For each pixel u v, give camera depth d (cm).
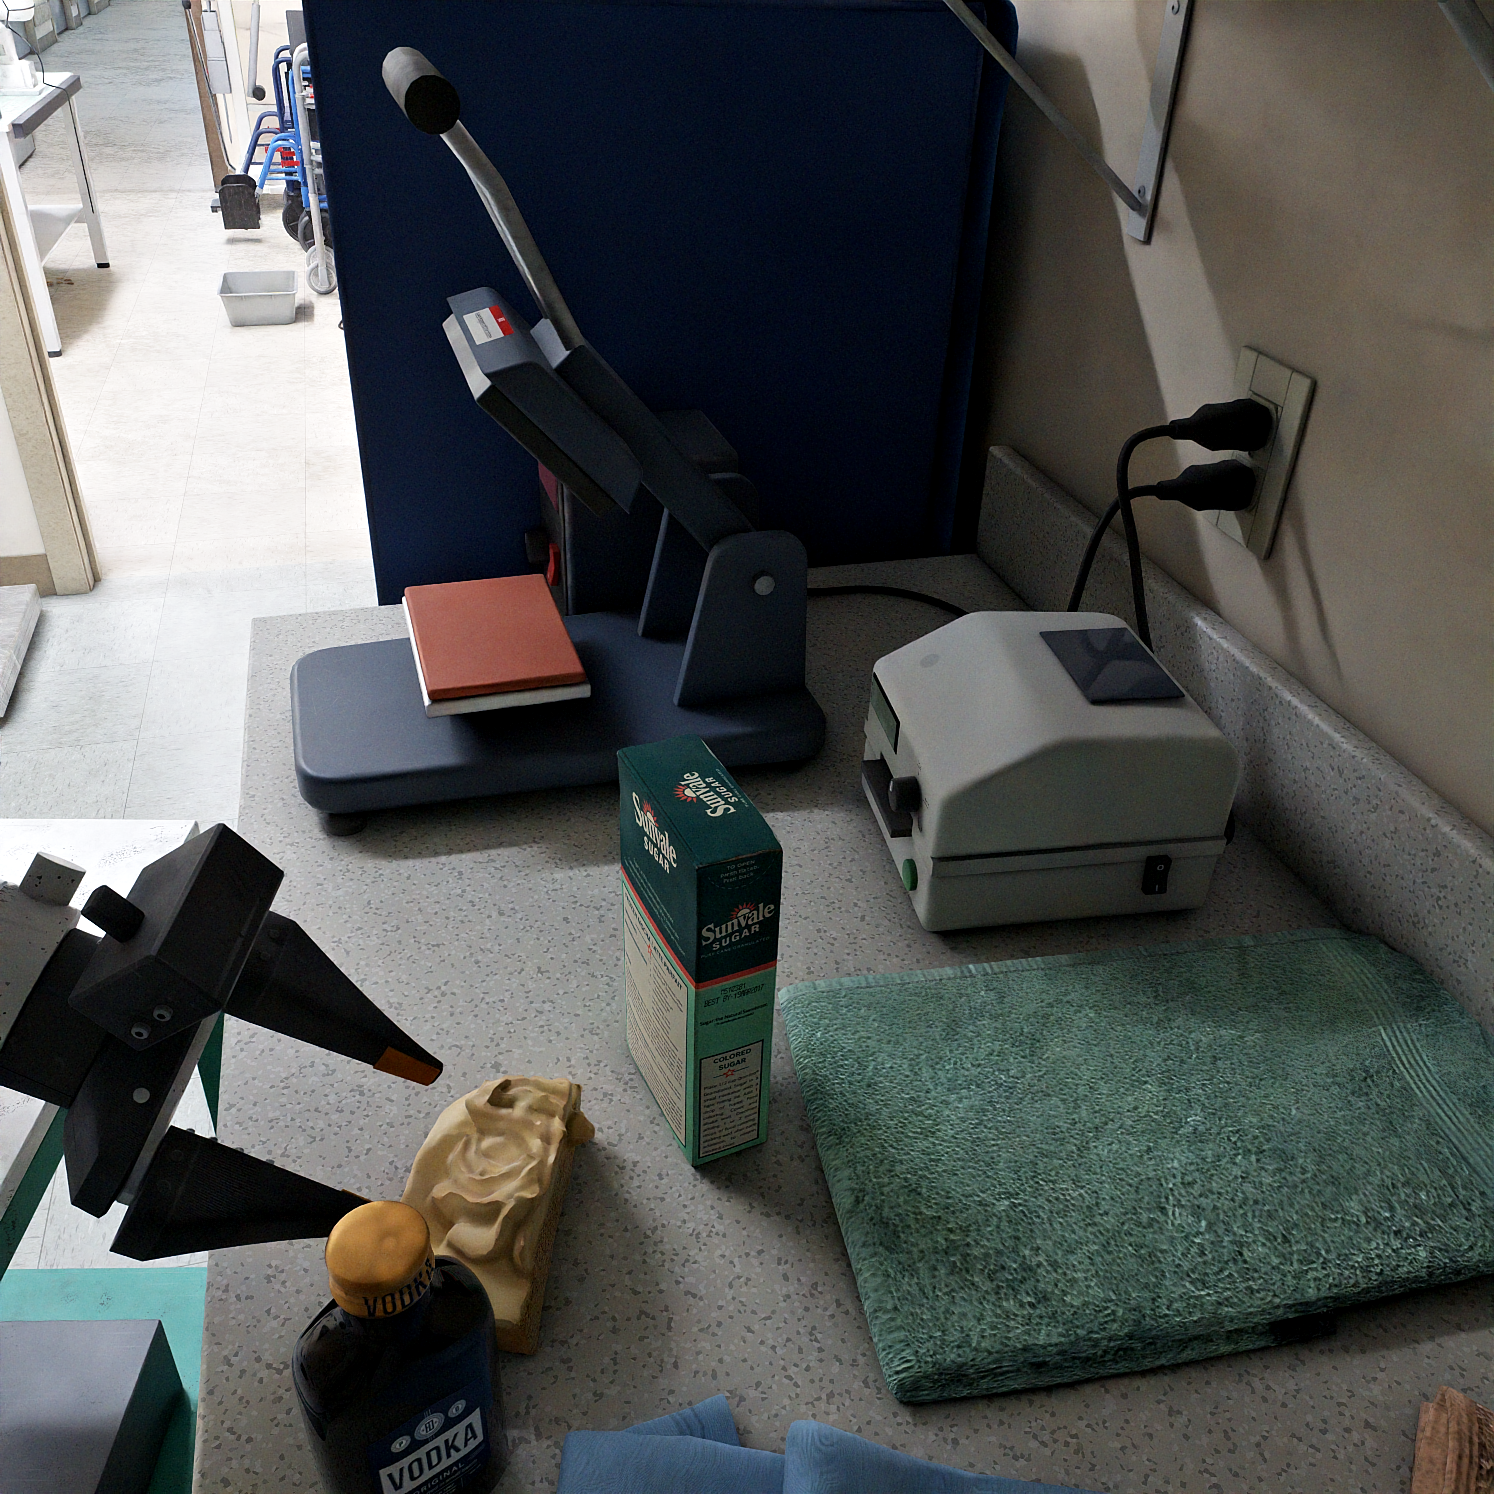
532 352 71.7
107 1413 108.8
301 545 325.7
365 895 75.9
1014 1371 52.1
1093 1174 58.3
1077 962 70.3
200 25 641.9
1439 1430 49.3
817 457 111.6
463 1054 65.9
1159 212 89.6
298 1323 53.3
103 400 408.3
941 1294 53.3
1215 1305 53.8
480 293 81.0
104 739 250.3
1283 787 80.6
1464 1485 46.3
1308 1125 61.1
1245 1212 57.0
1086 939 75.0
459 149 66.5
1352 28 70.9
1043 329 106.6
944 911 73.0
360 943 72.5
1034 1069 63.7
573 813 83.3
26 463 281.8
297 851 79.1
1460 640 68.7
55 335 438.4
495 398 70.6
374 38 87.1
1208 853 74.1
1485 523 66.2
